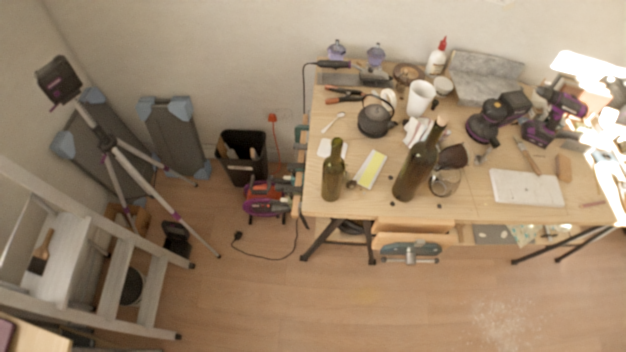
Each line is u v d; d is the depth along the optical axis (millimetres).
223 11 1054
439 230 848
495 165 917
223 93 1461
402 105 1054
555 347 1265
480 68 1098
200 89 1441
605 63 974
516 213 820
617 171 906
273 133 1661
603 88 926
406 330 1398
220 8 1042
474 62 1077
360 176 889
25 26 887
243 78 1367
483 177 891
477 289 1493
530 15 895
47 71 625
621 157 947
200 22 1098
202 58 1266
